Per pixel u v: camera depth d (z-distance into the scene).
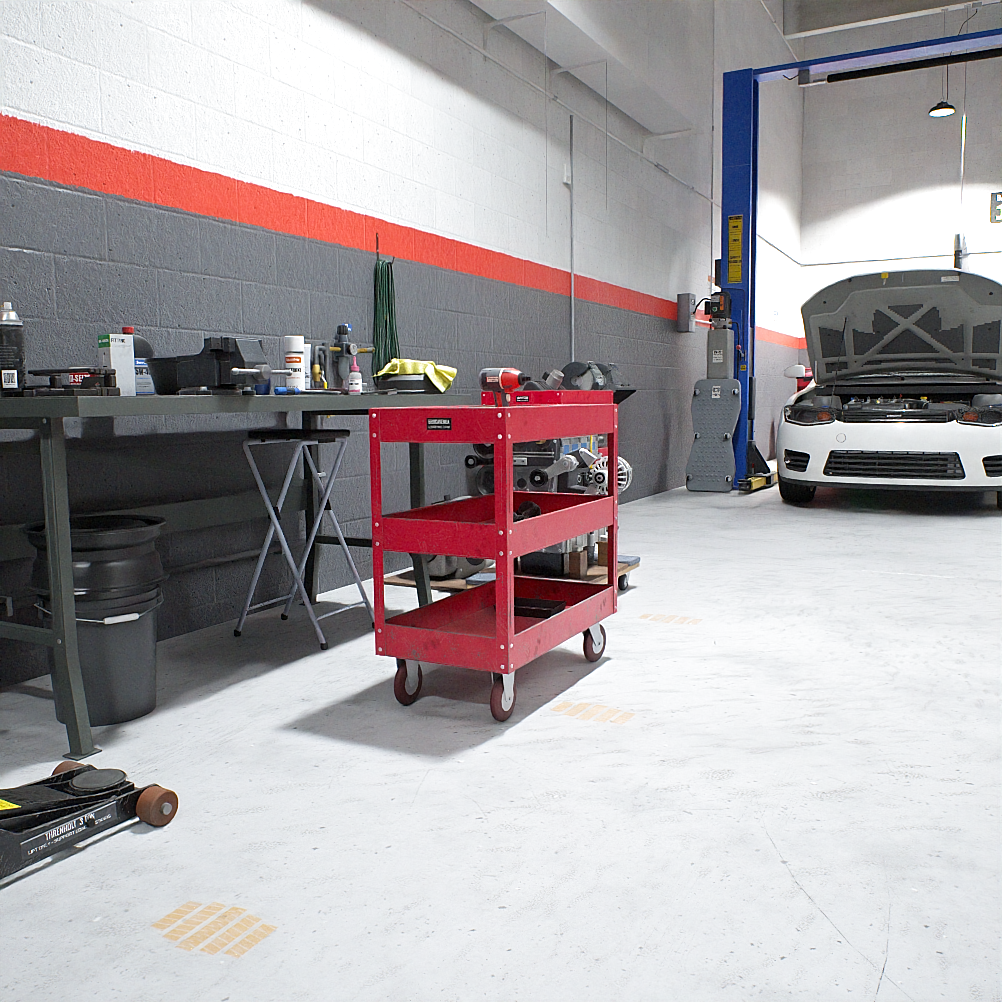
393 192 4.406
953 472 6.169
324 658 3.033
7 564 2.745
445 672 2.863
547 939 1.438
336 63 3.990
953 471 6.170
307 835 1.794
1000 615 3.499
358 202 4.171
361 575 4.313
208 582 3.466
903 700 2.542
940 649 3.045
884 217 12.793
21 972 1.361
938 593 3.902
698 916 1.496
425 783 2.034
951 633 3.246
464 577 4.253
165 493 3.266
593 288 6.617
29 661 2.822
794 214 12.874
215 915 1.514
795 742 2.246
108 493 3.054
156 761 2.172
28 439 2.789
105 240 2.999
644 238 7.514
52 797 1.751
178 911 1.526
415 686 2.571
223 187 3.445
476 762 2.149
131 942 1.438
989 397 6.628
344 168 4.071
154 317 3.189
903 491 8.030
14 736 2.342
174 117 3.225
